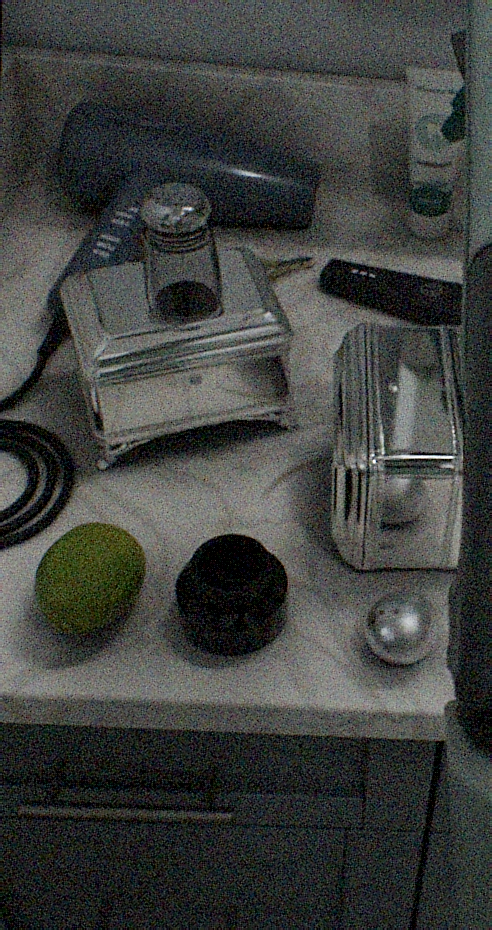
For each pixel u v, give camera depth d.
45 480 0.726
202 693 0.627
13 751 0.714
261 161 0.912
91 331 0.691
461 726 0.204
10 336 0.821
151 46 0.939
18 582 0.667
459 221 0.992
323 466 0.761
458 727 0.214
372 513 0.653
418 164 0.921
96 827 0.775
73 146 0.877
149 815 0.688
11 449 0.737
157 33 0.931
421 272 0.931
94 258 0.829
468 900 0.205
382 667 0.652
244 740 0.709
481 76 0.212
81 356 0.689
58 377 0.795
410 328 0.717
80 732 0.699
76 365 0.765
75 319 0.709
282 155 0.926
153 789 0.742
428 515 0.661
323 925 0.917
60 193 0.957
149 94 0.946
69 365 0.805
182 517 0.716
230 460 0.756
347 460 0.634
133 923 0.908
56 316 0.809
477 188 0.208
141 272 0.731
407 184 1.011
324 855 0.811
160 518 0.713
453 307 0.861
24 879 0.847
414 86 0.882
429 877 0.839
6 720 0.632
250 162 0.908
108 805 0.689
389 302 0.876
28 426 0.751
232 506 0.727
